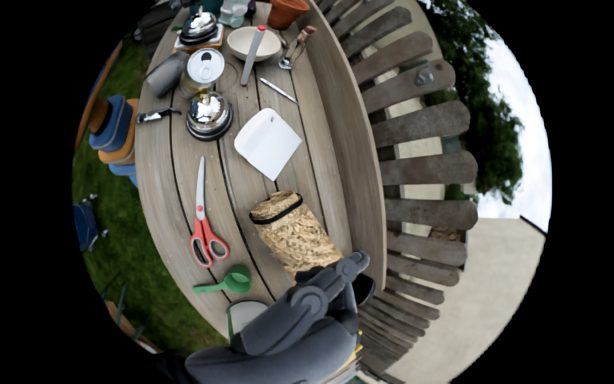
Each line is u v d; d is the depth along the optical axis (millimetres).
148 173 145
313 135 342
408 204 334
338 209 383
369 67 297
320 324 51
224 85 221
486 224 3035
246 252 251
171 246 167
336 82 294
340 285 74
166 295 497
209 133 197
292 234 201
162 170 164
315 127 345
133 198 468
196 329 561
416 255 326
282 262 225
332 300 75
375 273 347
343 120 319
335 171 378
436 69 159
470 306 1014
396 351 373
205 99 147
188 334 467
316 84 350
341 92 294
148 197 145
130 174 289
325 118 364
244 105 249
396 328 408
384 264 319
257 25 234
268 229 199
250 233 259
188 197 195
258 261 263
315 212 342
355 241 396
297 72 316
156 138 151
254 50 150
